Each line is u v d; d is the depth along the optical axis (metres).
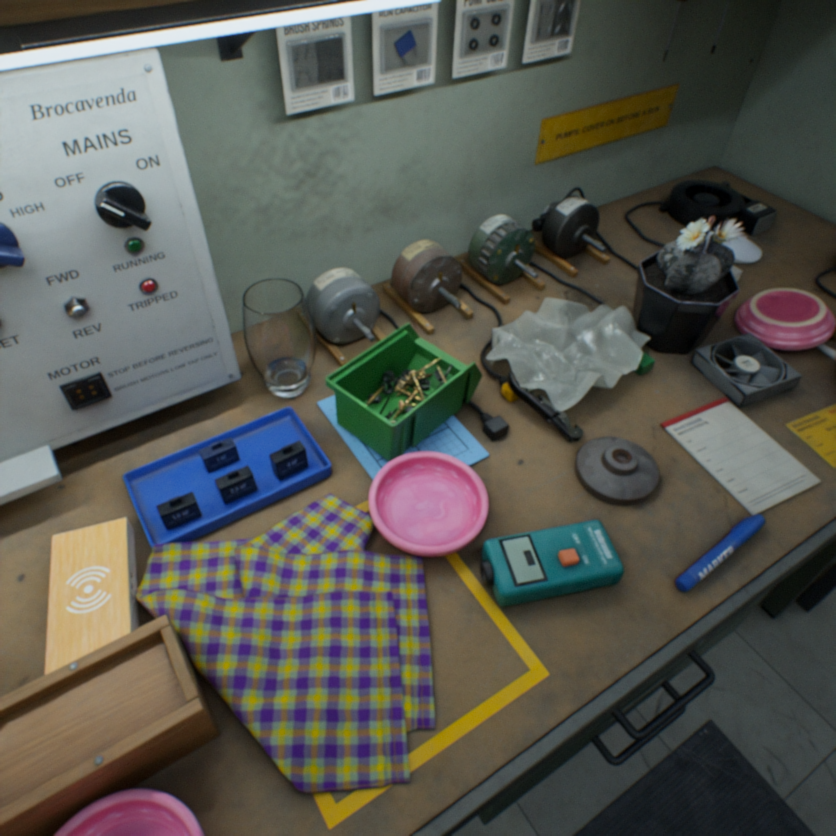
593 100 0.973
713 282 0.775
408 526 0.652
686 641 0.585
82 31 0.378
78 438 0.666
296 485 0.682
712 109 1.147
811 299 0.877
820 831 1.213
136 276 0.588
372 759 0.508
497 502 0.687
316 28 0.657
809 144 1.114
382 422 0.661
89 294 0.574
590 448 0.720
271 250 0.829
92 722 0.477
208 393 0.793
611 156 1.078
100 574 0.588
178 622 0.547
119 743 0.457
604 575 0.600
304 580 0.611
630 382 0.822
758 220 1.053
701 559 0.630
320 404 0.778
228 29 0.423
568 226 0.959
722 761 1.290
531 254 0.949
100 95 0.481
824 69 1.049
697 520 0.676
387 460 0.720
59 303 0.564
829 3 1.008
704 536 0.663
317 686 0.535
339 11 0.454
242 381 0.809
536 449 0.740
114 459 0.718
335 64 0.692
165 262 0.595
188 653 0.544
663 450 0.743
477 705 0.542
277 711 0.514
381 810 0.487
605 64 0.940
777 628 1.492
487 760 0.513
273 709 0.515
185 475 0.701
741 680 1.407
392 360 0.775
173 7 0.396
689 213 1.074
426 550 0.611
